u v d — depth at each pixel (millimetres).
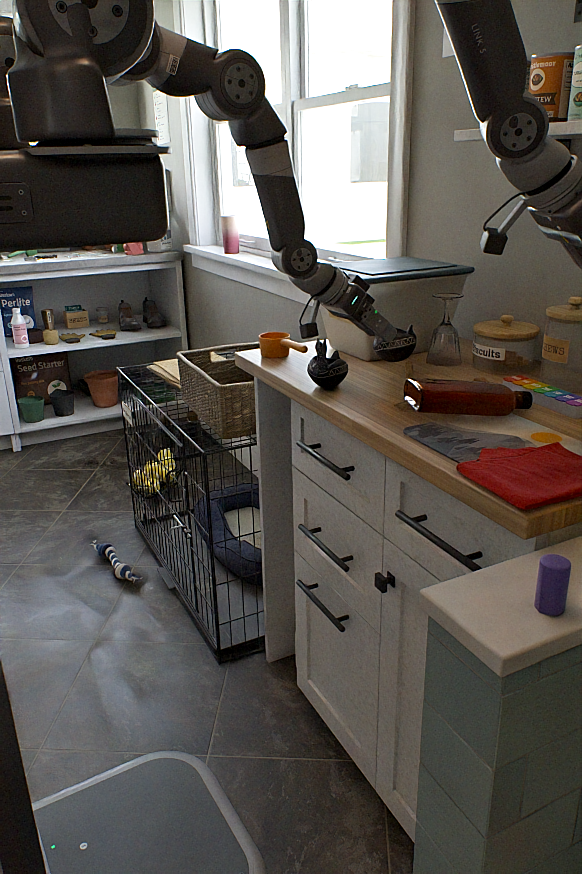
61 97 538
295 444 1467
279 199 1084
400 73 1720
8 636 2085
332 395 1302
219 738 1697
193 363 2077
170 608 2201
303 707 1788
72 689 1867
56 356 3743
